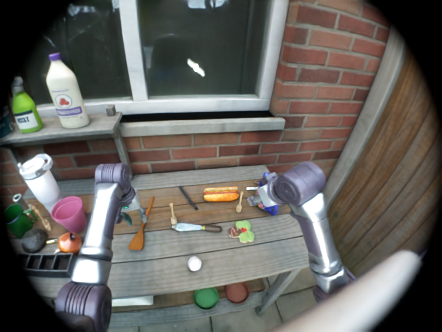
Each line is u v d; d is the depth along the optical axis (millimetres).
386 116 868
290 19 692
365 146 1008
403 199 804
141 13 1644
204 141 913
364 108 950
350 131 1055
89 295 304
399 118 799
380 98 850
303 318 83
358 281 99
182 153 931
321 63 780
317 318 80
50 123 640
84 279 333
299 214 388
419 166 725
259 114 923
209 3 1703
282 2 677
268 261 635
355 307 81
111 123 652
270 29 739
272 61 819
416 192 740
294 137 1004
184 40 1871
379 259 935
